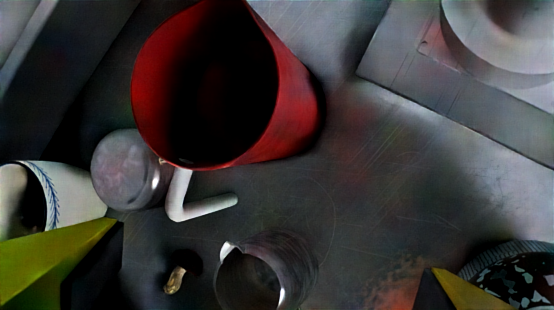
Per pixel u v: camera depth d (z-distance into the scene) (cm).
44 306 7.5
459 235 38.6
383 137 40.6
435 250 39.3
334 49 41.9
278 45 30.2
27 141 50.5
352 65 41.4
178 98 36.2
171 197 31.3
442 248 39.1
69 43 45.2
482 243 38.0
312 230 43.0
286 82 28.9
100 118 51.0
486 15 29.0
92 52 48.8
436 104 38.2
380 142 40.7
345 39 41.5
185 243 47.6
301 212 43.3
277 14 43.7
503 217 37.4
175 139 34.0
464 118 37.5
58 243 8.8
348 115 41.6
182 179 31.1
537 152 35.6
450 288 10.0
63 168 44.9
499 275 28.4
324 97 41.9
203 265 47.0
